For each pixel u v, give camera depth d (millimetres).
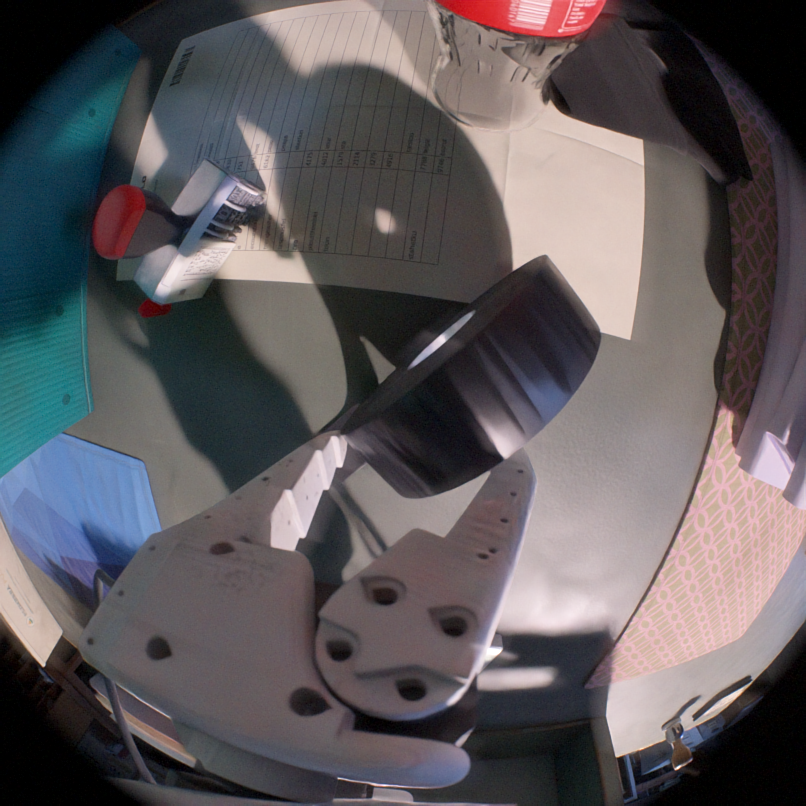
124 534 218
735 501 152
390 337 155
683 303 132
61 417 153
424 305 149
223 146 135
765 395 112
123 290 162
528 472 86
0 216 72
